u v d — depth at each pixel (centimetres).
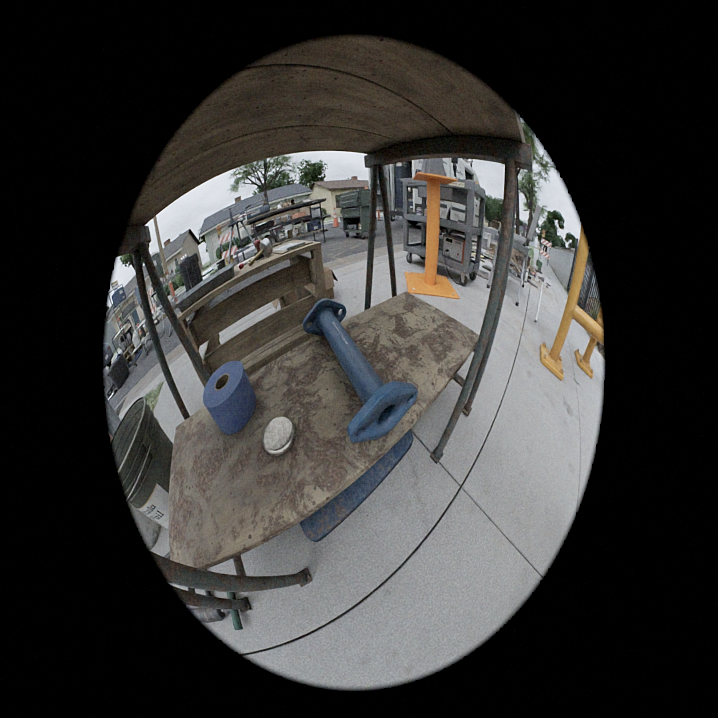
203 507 20.6
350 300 136.3
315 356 47.9
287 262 282.6
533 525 25.1
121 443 18.4
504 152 14.2
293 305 73.5
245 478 26.1
